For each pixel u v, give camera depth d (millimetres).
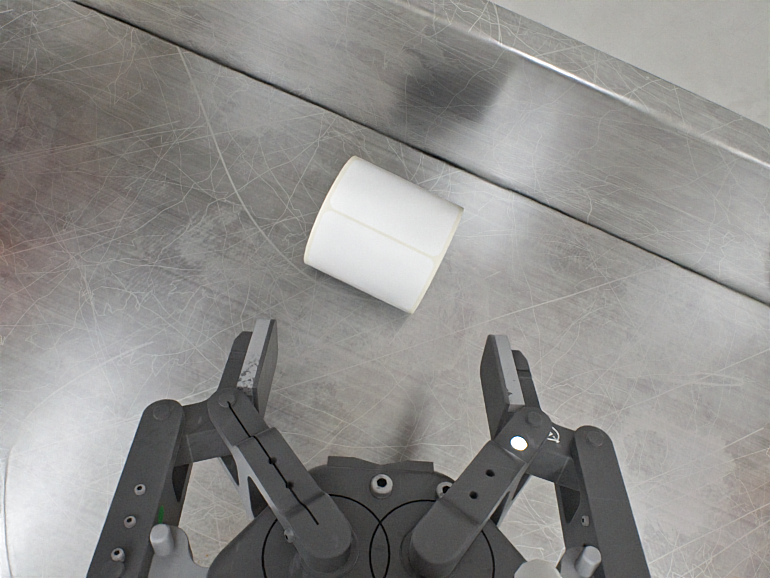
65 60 315
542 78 242
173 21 310
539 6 234
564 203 323
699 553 285
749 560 287
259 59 311
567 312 313
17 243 283
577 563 142
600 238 329
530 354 303
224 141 314
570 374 303
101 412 266
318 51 285
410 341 296
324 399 282
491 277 313
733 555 287
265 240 301
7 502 250
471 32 235
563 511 170
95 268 285
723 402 310
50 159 298
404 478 153
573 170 292
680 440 301
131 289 284
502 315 307
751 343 323
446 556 128
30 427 260
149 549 133
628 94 236
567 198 317
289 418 277
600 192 300
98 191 296
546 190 318
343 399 283
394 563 134
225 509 262
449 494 144
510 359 196
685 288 327
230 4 278
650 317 319
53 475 256
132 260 289
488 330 304
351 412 282
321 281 299
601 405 300
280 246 301
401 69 273
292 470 145
